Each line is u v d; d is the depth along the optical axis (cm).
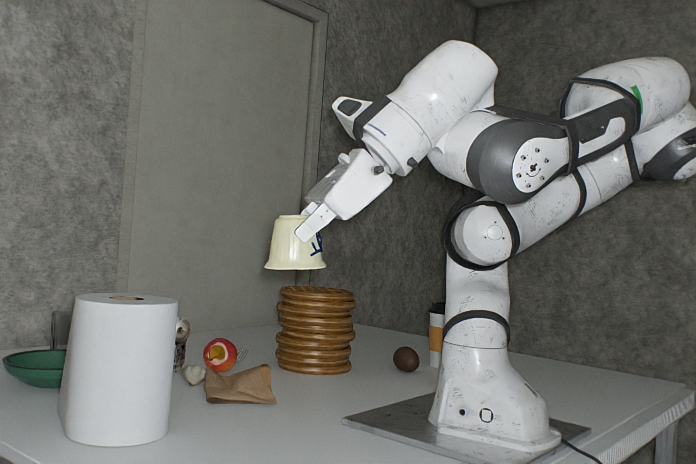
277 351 156.8
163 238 195.5
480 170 77.3
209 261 209.7
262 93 223.4
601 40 291.8
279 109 230.2
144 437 97.2
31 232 161.3
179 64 196.4
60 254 167.4
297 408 122.3
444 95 78.9
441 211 314.3
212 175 208.6
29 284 161.7
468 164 79.6
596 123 82.3
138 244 189.0
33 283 162.4
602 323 286.7
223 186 212.4
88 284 173.9
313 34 241.7
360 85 259.8
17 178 157.9
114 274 179.8
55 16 162.8
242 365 155.6
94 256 174.8
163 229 195.3
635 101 86.9
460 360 111.9
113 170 177.7
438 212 312.2
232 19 211.3
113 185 178.0
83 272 172.6
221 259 213.5
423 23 292.6
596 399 146.6
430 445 103.0
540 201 109.4
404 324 294.8
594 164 110.0
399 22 278.1
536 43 310.2
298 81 236.9
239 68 214.8
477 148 77.9
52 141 164.1
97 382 94.9
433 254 310.9
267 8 222.9
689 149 99.3
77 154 169.4
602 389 157.3
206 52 203.9
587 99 87.6
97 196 174.5
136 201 187.6
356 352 182.4
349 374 154.1
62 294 168.5
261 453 97.0
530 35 312.1
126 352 95.3
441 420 111.6
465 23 321.8
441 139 83.5
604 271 287.1
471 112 84.5
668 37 275.0
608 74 90.9
